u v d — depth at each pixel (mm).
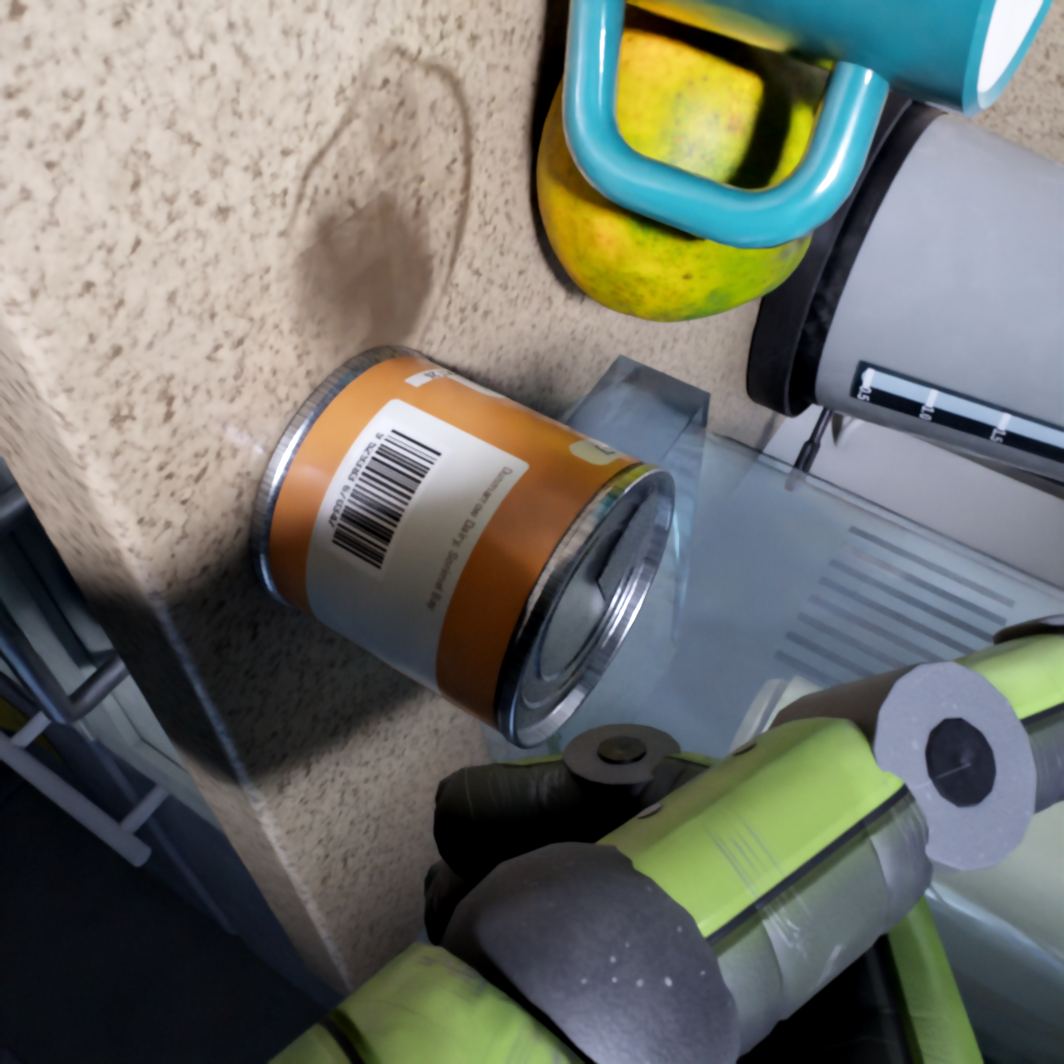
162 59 147
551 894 69
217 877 731
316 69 174
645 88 214
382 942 423
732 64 212
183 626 212
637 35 217
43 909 1334
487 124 226
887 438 715
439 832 120
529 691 213
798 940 72
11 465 193
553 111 233
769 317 485
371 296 216
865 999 82
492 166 235
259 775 269
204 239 170
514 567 191
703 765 119
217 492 202
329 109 181
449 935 73
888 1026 79
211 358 184
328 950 381
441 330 248
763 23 177
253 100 165
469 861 118
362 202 200
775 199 184
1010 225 446
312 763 293
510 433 207
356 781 326
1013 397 462
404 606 201
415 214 218
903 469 697
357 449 206
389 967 70
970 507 676
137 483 182
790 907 73
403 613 202
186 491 194
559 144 228
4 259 140
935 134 471
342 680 286
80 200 146
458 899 127
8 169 134
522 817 118
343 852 343
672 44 213
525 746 214
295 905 351
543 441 207
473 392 219
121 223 154
